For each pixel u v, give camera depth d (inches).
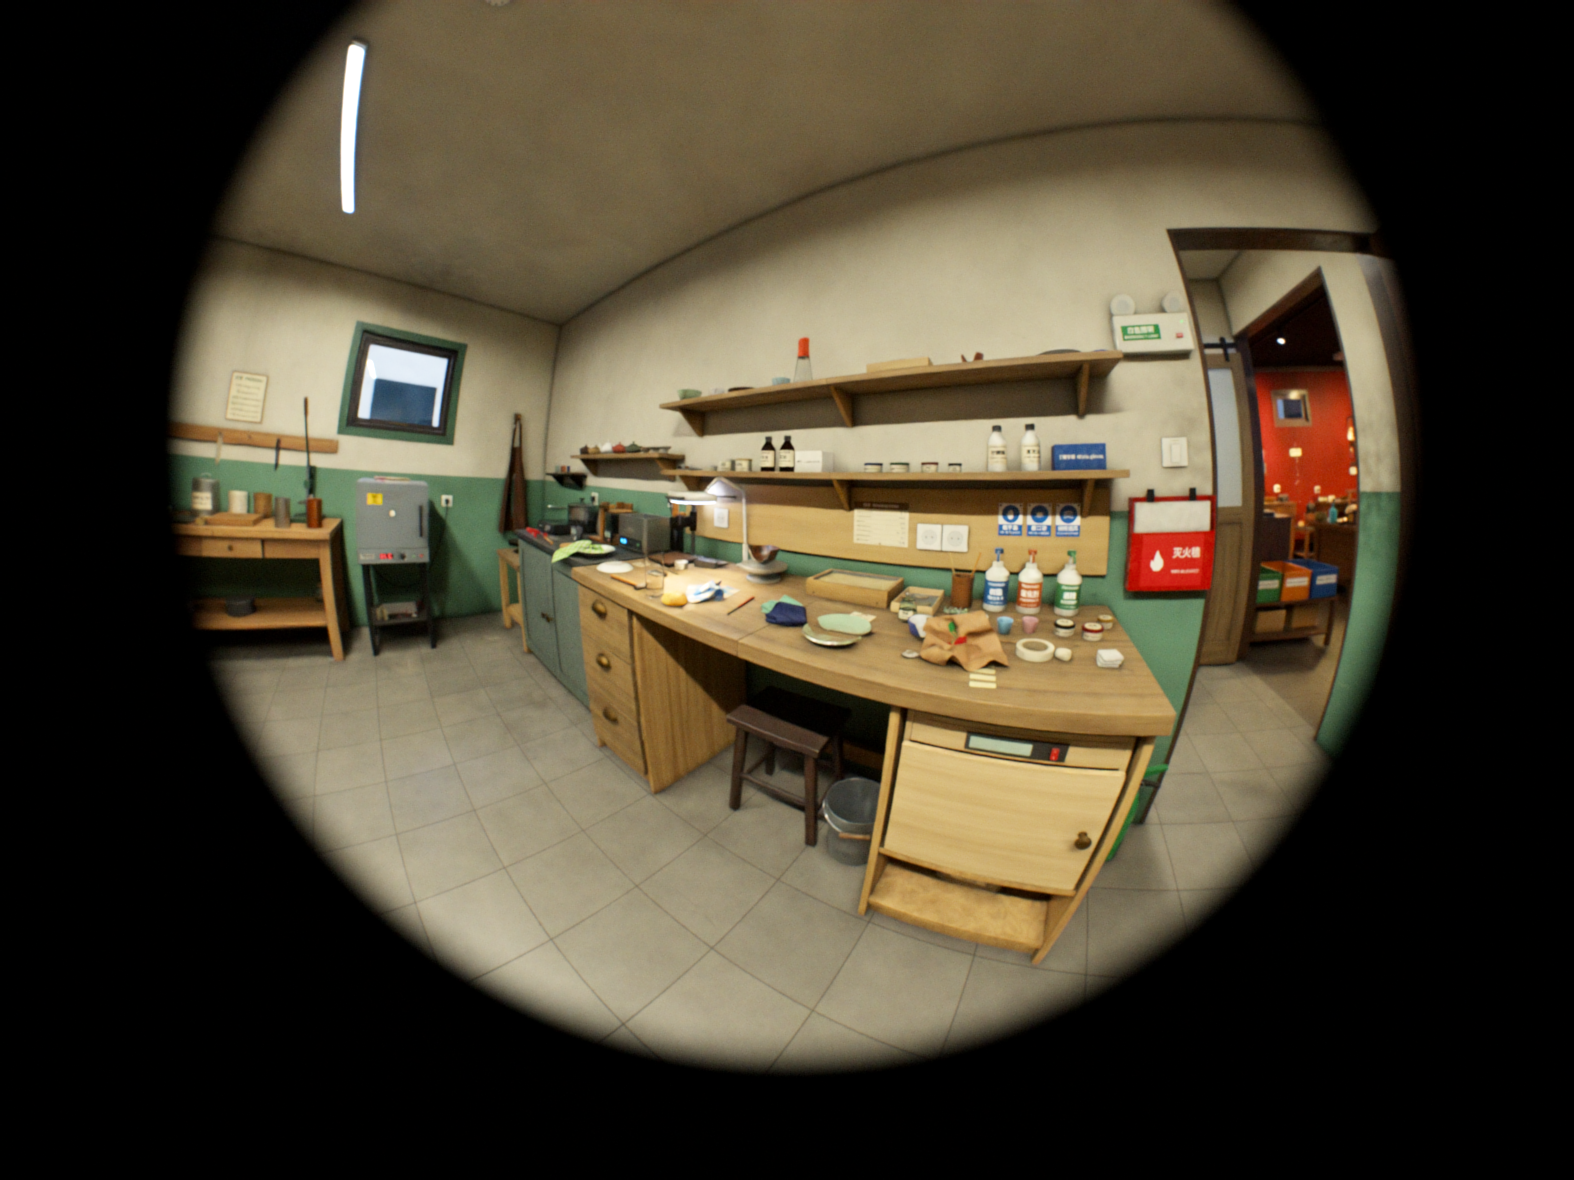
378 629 59.70
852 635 33.21
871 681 24.52
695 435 71.93
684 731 46.30
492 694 53.81
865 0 24.65
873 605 41.48
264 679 22.01
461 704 47.10
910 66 33.32
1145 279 32.70
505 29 21.46
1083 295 37.42
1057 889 13.72
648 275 88.76
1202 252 51.93
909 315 50.51
